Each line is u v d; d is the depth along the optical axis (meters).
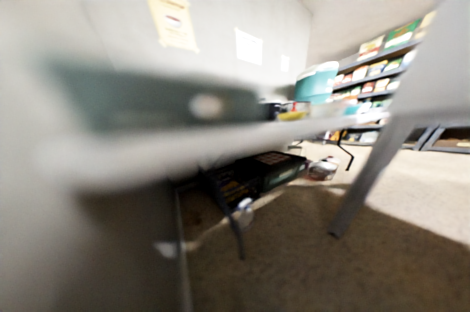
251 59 0.865
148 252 0.243
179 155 0.101
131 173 0.086
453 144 1.187
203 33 0.656
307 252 0.434
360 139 1.794
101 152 0.074
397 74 1.497
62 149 0.078
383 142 0.283
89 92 0.079
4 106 0.107
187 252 0.473
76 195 0.141
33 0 0.192
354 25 1.206
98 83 0.080
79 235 0.128
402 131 0.254
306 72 0.954
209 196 0.846
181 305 0.291
